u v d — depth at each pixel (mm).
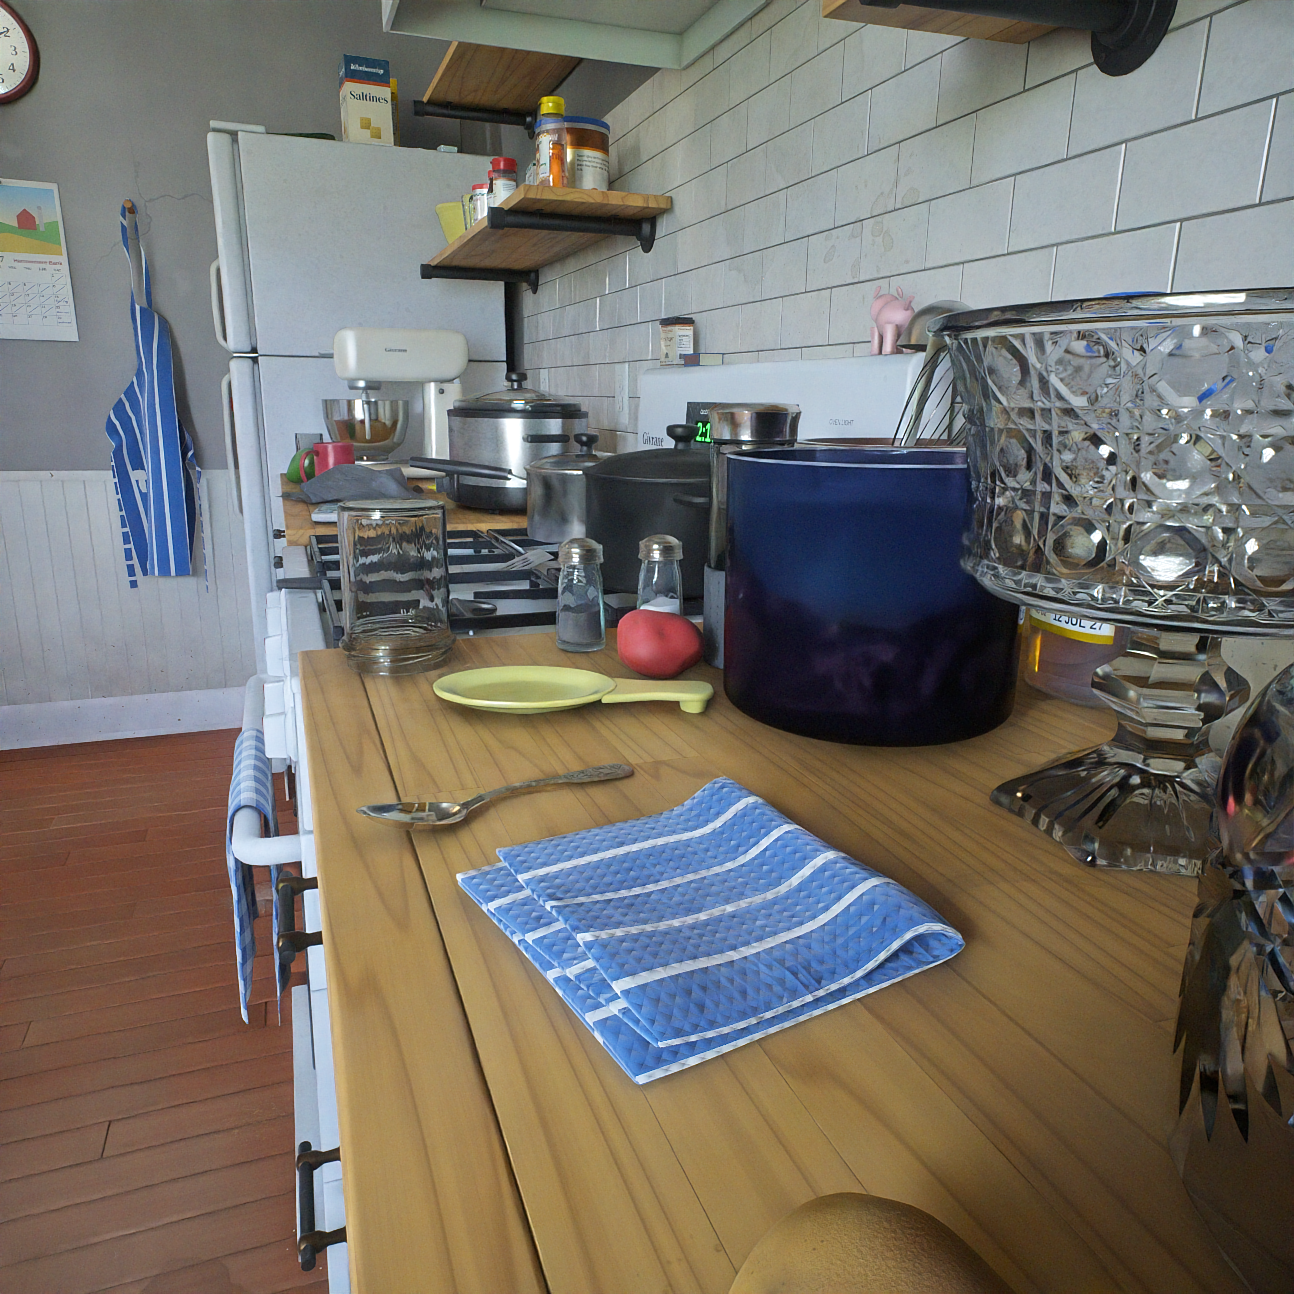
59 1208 1434
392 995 353
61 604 3183
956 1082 312
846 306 1175
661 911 392
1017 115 895
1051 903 422
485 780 547
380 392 2606
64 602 3184
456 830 485
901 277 1069
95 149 2948
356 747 597
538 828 488
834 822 498
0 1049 1769
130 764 3084
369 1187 270
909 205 1051
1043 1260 250
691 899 403
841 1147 285
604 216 1717
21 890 2317
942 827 494
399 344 2362
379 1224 258
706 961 355
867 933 370
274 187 2423
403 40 3146
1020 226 900
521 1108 299
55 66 2876
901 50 1046
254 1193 1455
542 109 1620
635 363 1866
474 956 377
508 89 2226
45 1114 1613
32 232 2936
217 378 3183
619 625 738
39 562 3136
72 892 2307
